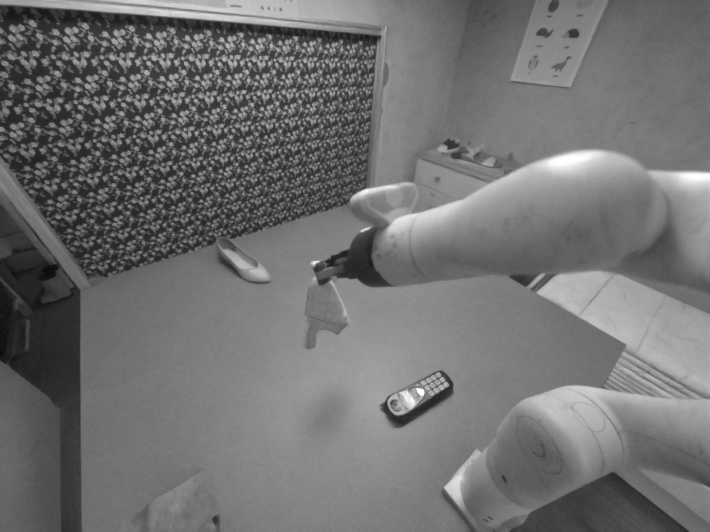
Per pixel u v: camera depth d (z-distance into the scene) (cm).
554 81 150.0
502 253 17.9
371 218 27.7
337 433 59.0
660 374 100.3
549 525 106.4
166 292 89.8
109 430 57.4
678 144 125.3
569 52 141.0
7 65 60.3
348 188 140.8
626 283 134.6
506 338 80.9
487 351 77.1
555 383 70.2
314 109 108.7
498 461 38.6
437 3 153.2
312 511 48.7
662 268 16.3
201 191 98.9
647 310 121.1
